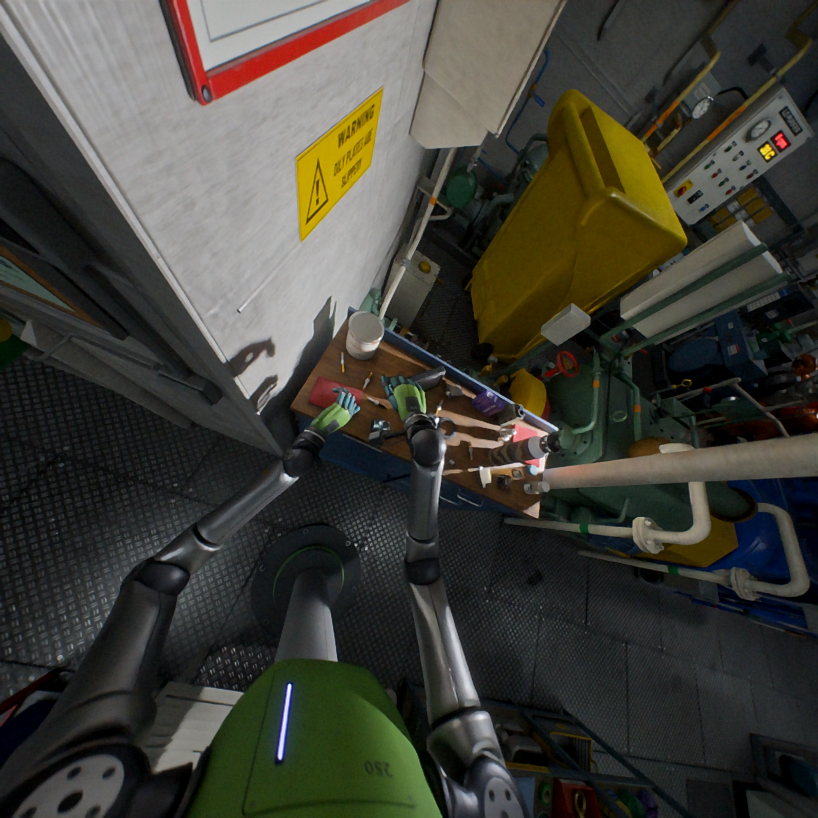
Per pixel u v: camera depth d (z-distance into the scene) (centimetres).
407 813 25.4
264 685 37.1
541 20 50.5
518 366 181.5
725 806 198.8
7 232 22.3
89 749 23.7
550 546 202.0
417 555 56.1
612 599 212.2
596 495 149.2
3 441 105.3
